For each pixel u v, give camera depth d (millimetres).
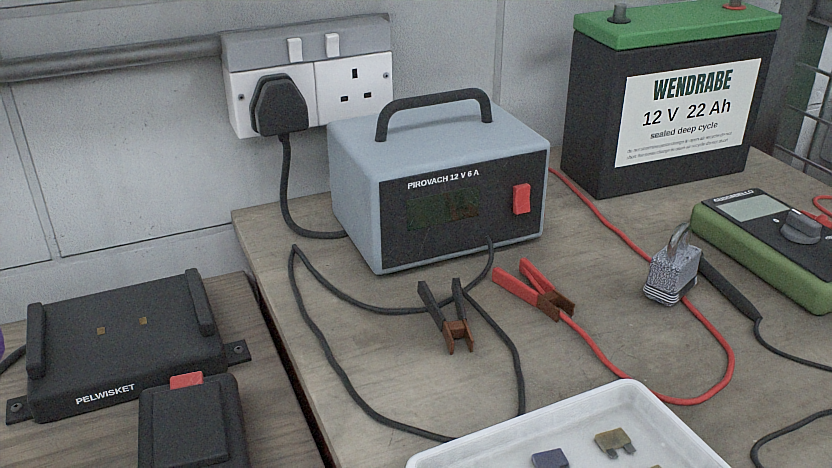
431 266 641
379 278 626
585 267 638
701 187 760
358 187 603
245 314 701
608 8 794
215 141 693
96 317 649
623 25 675
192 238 730
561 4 769
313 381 519
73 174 656
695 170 761
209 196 716
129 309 658
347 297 594
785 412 490
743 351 542
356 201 617
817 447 464
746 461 455
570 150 765
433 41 732
